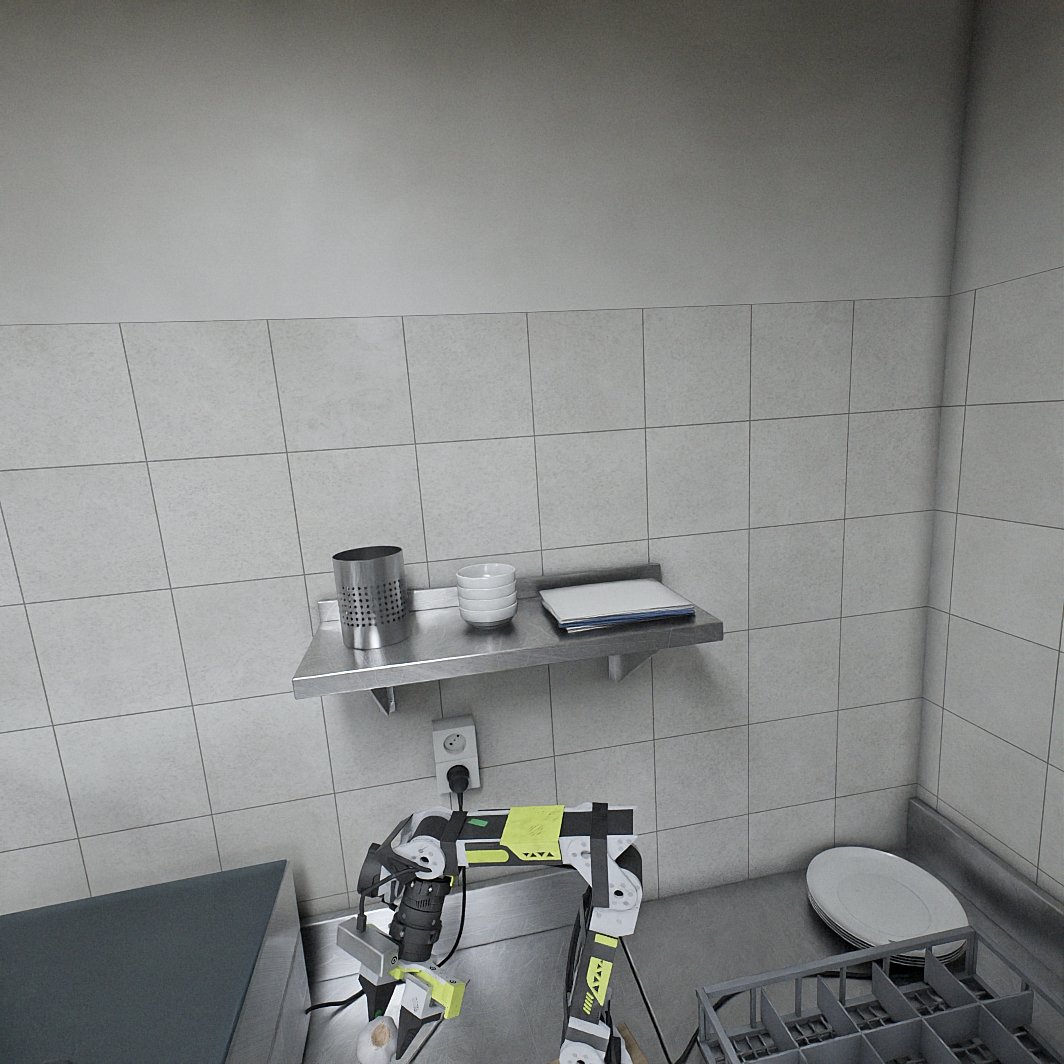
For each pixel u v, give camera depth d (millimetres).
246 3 823
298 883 1063
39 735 938
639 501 1057
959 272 1078
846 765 1246
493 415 982
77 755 954
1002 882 1091
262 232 873
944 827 1204
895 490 1151
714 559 1105
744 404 1062
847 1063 856
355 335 921
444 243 922
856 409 1105
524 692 1080
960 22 1013
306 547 963
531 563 1039
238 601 958
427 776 1074
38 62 793
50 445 871
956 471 1119
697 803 1193
